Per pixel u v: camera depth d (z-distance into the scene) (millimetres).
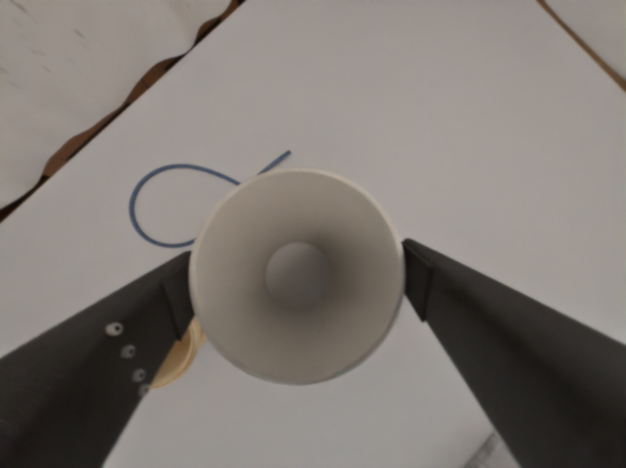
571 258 346
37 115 257
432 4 346
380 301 102
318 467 309
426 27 344
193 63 317
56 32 218
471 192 339
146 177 302
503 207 342
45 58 223
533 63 354
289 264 192
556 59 357
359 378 317
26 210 295
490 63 349
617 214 355
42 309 292
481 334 56
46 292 293
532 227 344
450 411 324
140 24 265
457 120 342
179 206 309
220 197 313
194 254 87
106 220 302
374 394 318
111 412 52
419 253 86
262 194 106
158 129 311
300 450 308
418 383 323
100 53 258
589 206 352
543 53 356
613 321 347
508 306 53
